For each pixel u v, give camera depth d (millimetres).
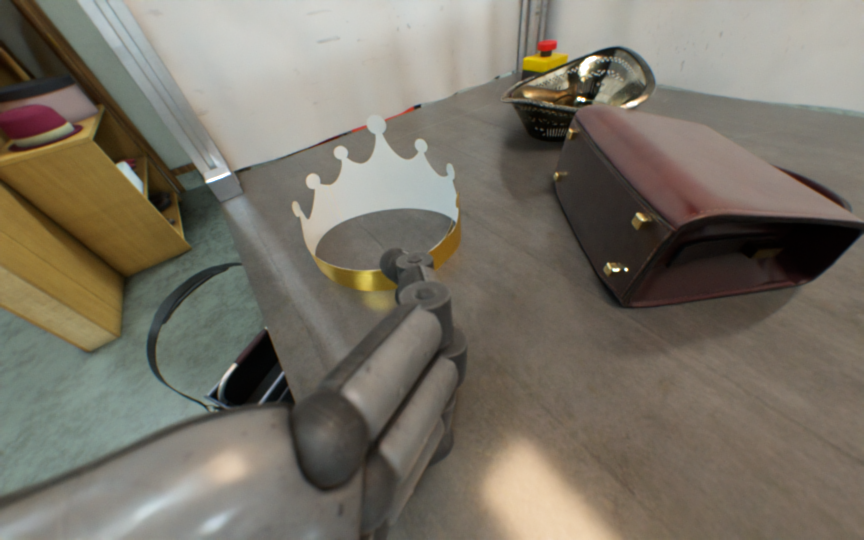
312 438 55
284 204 435
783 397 191
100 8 334
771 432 179
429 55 626
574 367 220
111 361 1201
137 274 1582
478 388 217
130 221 1463
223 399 824
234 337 1216
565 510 165
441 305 89
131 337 1279
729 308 239
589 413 198
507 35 726
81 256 1350
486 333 248
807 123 428
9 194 1165
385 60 580
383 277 281
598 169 275
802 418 182
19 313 1058
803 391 192
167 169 2093
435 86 669
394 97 629
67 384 1148
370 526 68
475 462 186
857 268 252
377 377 68
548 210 355
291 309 291
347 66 551
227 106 480
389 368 70
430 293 94
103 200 1367
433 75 653
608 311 250
